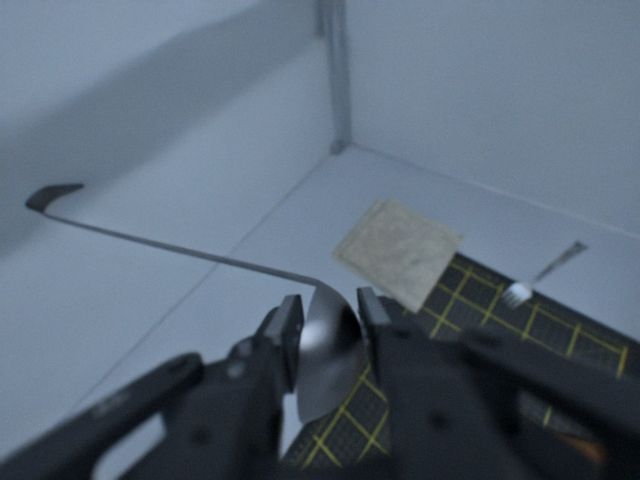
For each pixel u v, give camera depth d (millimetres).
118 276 333
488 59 324
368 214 478
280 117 426
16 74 190
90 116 235
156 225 341
